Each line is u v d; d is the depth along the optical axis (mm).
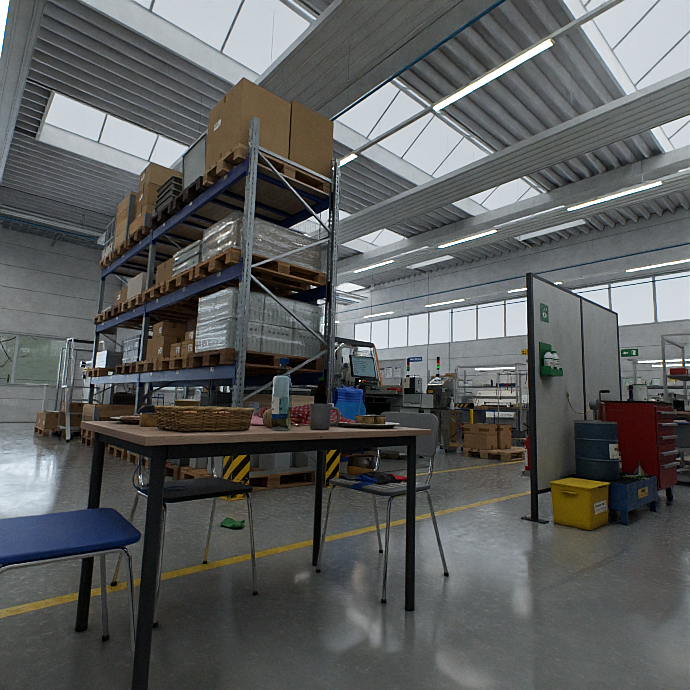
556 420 3731
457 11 5387
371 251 14597
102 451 1672
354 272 14189
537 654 1530
